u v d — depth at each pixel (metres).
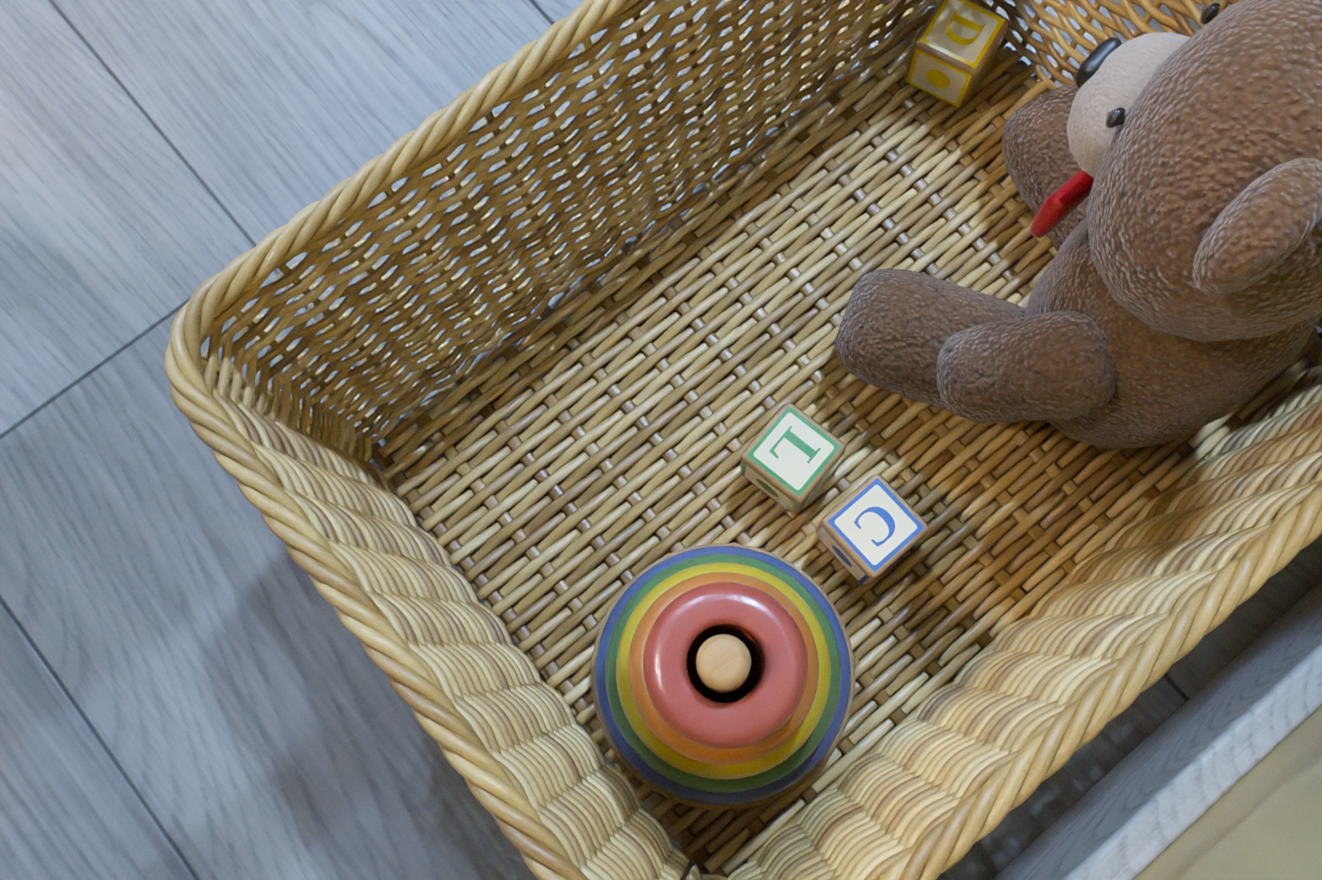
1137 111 0.344
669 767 0.444
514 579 0.520
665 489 0.527
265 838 0.503
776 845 0.472
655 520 0.522
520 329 0.547
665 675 0.388
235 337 0.558
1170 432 0.439
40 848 0.505
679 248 0.556
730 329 0.545
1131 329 0.405
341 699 0.516
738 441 0.532
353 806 0.505
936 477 0.526
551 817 0.367
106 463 0.545
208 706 0.517
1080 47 0.580
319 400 0.476
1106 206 0.351
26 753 0.515
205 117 0.585
